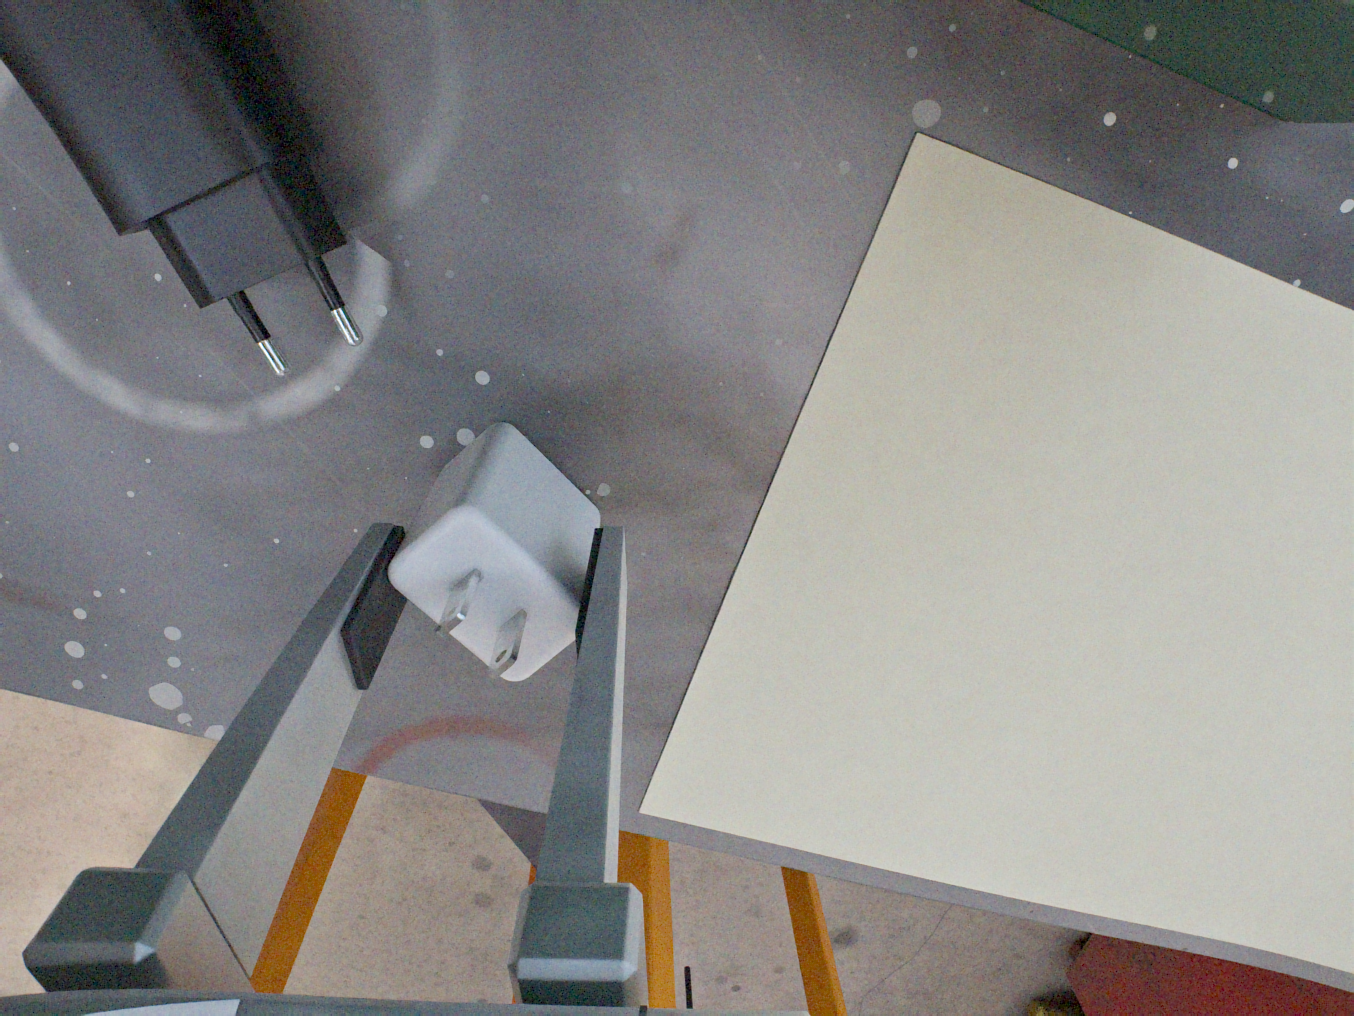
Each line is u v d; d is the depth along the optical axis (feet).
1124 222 0.660
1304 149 0.647
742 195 0.639
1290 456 0.748
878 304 0.674
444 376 0.681
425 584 0.561
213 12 0.503
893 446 0.723
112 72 0.501
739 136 0.623
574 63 0.598
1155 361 0.706
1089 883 0.944
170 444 0.692
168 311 0.650
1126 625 0.809
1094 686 0.835
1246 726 0.867
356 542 0.735
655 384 0.693
